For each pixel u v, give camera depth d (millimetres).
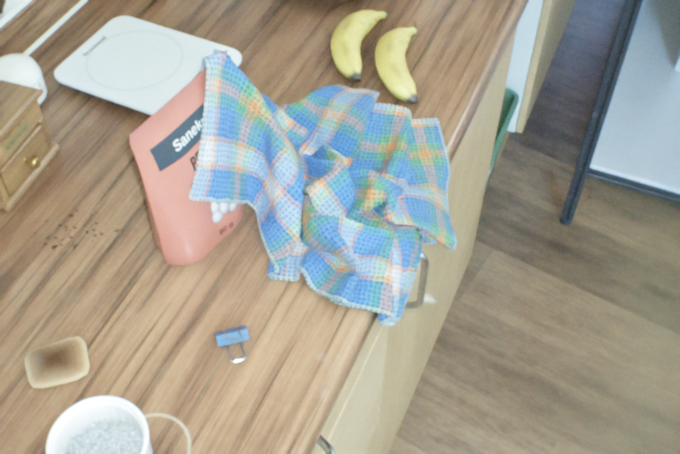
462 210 1494
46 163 1008
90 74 1097
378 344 1098
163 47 1135
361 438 1211
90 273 904
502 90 1507
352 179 957
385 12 1210
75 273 904
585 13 2791
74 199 976
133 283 896
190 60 1117
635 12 1667
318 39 1181
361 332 863
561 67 2597
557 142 2372
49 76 1126
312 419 792
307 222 890
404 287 987
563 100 2493
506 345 1923
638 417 1802
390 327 1146
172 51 1129
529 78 2040
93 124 1062
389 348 1195
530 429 1783
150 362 831
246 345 845
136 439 759
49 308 873
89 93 1102
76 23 1206
